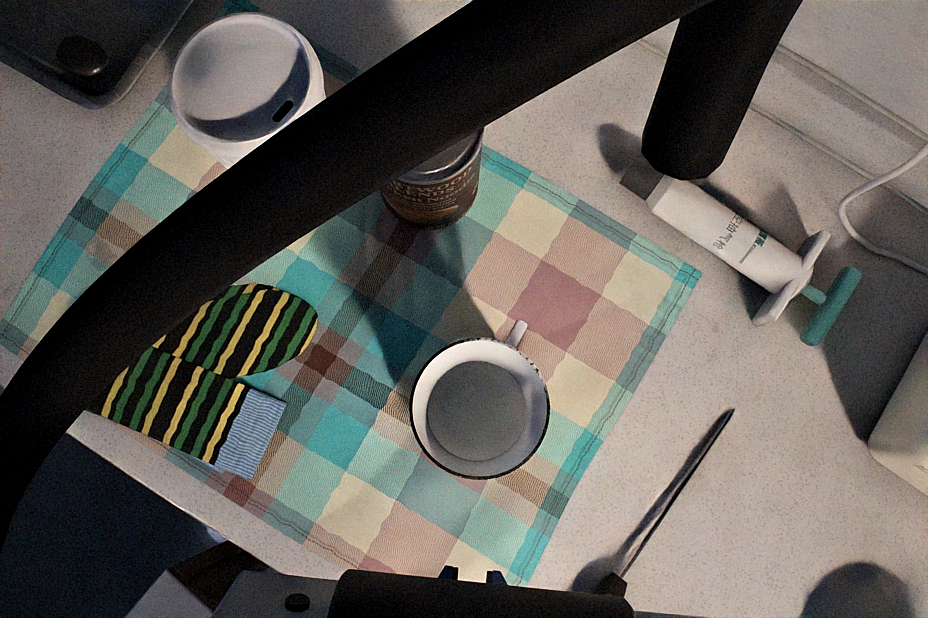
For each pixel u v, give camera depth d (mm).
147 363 544
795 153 600
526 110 597
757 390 568
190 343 551
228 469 539
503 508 546
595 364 566
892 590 548
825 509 556
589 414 560
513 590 166
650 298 576
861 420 568
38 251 563
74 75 583
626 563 538
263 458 545
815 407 568
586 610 161
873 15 474
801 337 561
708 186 593
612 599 168
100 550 1333
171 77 450
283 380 555
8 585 1314
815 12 502
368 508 542
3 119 579
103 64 582
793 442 563
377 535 540
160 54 593
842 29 501
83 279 561
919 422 498
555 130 596
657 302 576
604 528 548
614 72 605
